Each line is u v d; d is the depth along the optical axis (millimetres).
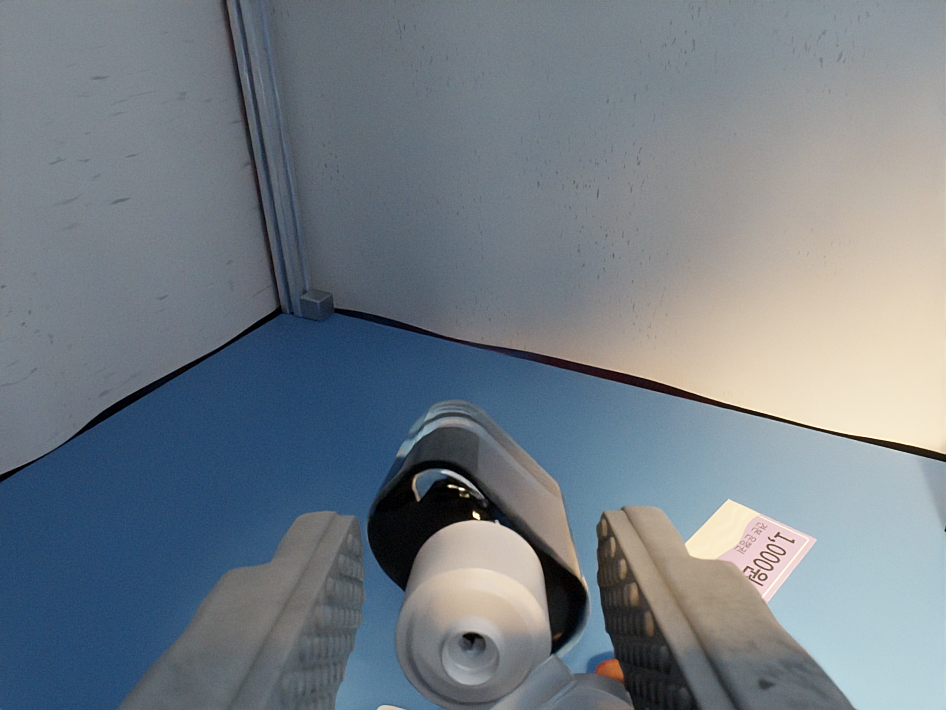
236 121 824
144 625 524
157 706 74
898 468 631
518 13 663
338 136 821
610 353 775
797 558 549
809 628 498
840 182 589
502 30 676
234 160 832
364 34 745
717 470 639
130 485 657
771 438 673
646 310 731
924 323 607
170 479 661
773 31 566
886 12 529
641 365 763
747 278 659
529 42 670
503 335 827
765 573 539
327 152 837
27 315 662
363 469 661
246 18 758
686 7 593
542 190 729
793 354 667
